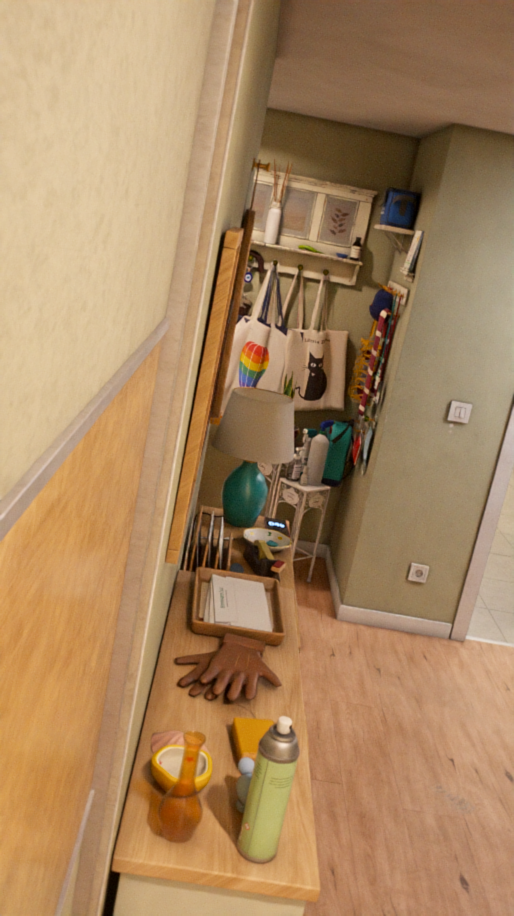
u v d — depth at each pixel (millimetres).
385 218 4018
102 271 398
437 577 4075
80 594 531
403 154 4299
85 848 934
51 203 278
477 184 3602
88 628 610
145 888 1087
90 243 356
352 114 3896
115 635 867
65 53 261
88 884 947
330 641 3893
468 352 3790
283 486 4760
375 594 4097
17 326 263
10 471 288
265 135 4274
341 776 2947
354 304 4496
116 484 622
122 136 386
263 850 1096
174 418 842
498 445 3903
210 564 2367
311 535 4837
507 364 3805
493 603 4685
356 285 4470
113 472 590
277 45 2661
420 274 3700
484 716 3512
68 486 412
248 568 2444
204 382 1006
